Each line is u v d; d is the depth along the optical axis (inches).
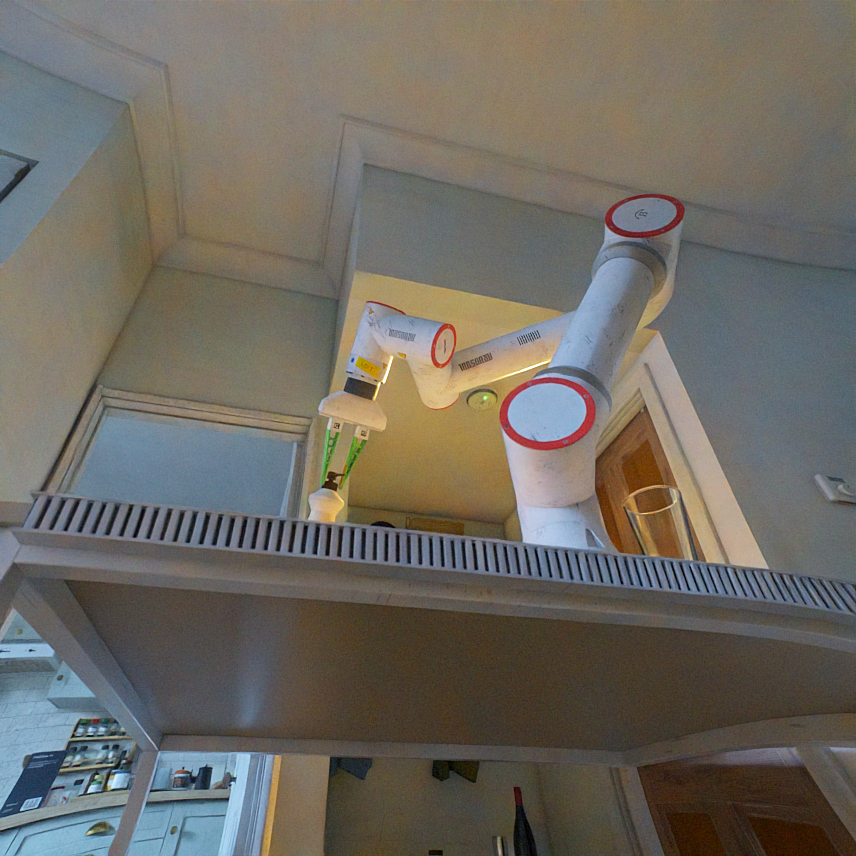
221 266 109.33
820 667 35.46
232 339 98.87
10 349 60.45
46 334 67.70
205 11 79.36
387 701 44.76
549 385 27.38
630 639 32.38
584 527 28.28
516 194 96.35
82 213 72.85
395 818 86.53
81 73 83.71
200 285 105.77
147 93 85.94
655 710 47.60
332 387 89.66
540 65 83.77
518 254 84.47
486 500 118.09
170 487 177.67
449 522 112.98
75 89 82.17
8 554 20.60
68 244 70.12
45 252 64.90
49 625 25.91
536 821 91.11
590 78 85.25
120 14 80.57
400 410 94.30
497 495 116.47
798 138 94.04
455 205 89.47
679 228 32.79
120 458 164.83
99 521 20.64
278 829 57.02
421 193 89.25
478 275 78.11
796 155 95.96
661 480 78.70
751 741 49.15
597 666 36.88
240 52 82.48
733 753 61.27
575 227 94.95
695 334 82.29
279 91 86.33
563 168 96.06
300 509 80.03
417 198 87.88
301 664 36.28
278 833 56.85
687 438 71.07
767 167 96.94
